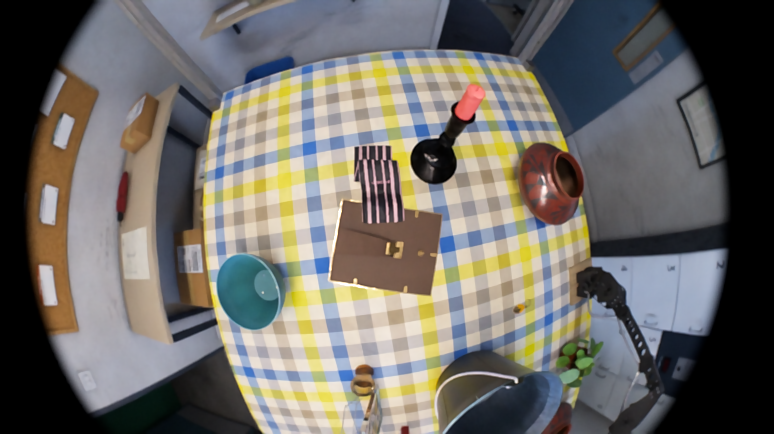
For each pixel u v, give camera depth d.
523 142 0.593
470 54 0.650
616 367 0.515
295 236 0.553
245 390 0.474
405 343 0.509
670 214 0.456
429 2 0.988
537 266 0.534
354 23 1.134
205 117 1.349
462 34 1.609
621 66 0.526
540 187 0.457
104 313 0.327
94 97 0.270
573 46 0.828
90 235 0.344
